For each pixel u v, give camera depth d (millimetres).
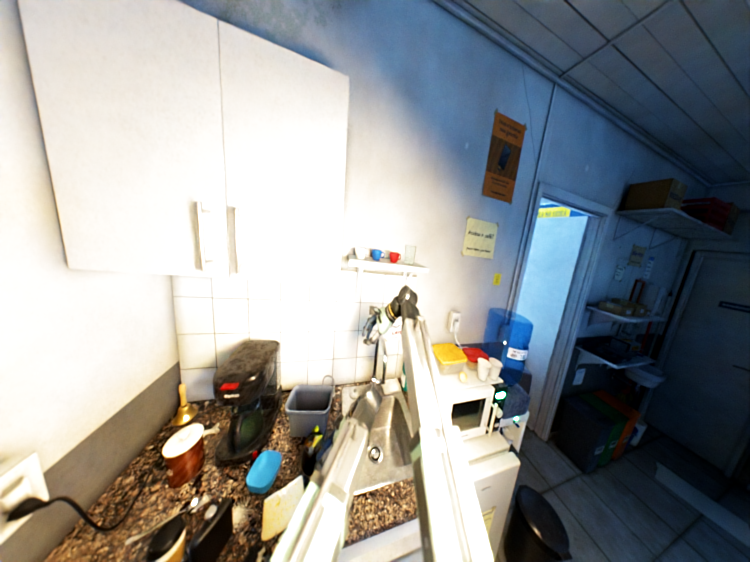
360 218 949
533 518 1041
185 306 782
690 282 2162
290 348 951
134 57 429
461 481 260
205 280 787
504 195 1207
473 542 221
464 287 1248
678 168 1818
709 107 1186
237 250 525
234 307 838
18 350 398
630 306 1627
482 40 977
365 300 1032
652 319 1627
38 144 410
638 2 781
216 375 619
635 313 1607
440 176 1044
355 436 401
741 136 1368
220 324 833
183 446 592
